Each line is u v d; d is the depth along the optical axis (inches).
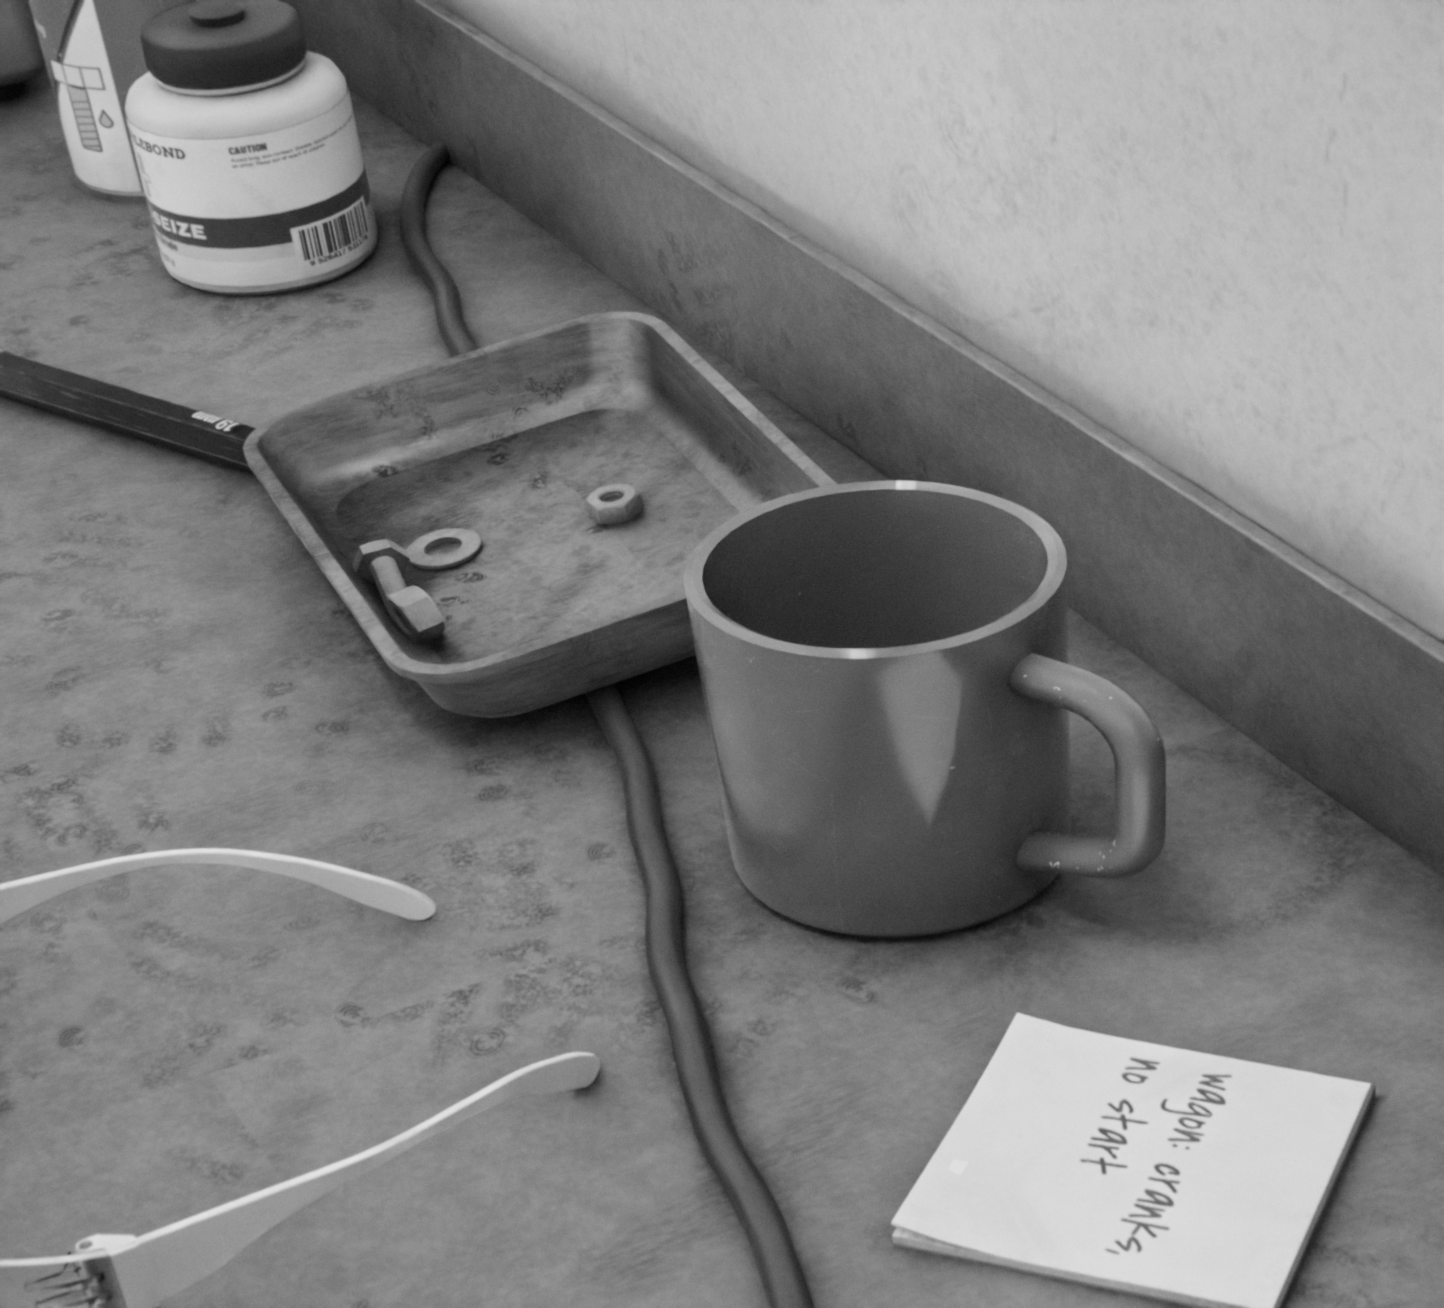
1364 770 29.70
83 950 29.90
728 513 34.81
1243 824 30.21
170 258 42.23
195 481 37.74
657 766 31.81
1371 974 28.13
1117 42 29.66
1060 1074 27.03
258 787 32.04
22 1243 26.45
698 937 29.34
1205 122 28.89
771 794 28.26
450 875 30.48
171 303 42.08
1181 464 31.81
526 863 30.56
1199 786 30.80
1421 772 28.82
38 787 32.34
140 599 35.45
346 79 48.04
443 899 30.16
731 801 29.01
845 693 27.03
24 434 39.13
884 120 34.48
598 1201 26.36
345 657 34.06
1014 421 33.12
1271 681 30.57
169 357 40.68
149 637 34.73
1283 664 30.23
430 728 32.73
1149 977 28.34
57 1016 29.06
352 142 41.70
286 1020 28.75
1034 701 27.80
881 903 28.65
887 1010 28.22
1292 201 28.17
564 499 35.73
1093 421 32.01
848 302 35.52
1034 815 28.63
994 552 29.12
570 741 32.32
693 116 38.94
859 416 36.51
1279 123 27.85
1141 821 27.36
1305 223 28.13
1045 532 28.23
